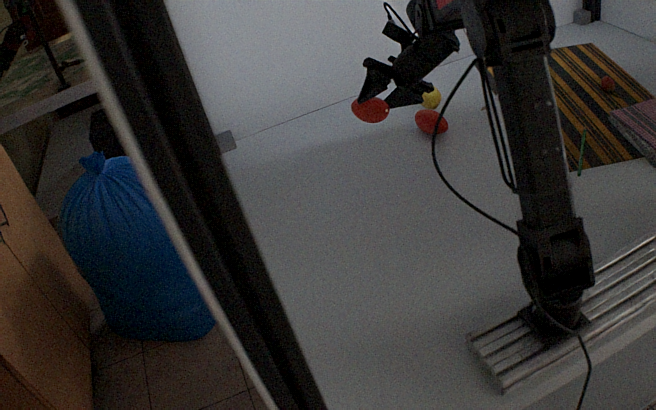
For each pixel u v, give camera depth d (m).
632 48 1.210
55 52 2.570
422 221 0.878
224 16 1.065
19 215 1.557
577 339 0.601
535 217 0.553
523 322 0.642
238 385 1.590
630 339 0.639
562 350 0.596
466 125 1.079
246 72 1.151
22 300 1.351
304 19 1.131
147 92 0.257
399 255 0.828
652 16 1.184
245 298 0.357
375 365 0.678
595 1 1.344
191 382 1.631
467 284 0.751
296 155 1.124
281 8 1.099
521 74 0.521
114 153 2.366
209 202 0.306
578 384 1.110
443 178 0.659
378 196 0.955
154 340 1.800
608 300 0.633
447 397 0.617
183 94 0.256
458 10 0.620
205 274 0.322
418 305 0.741
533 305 0.617
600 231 0.768
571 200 0.547
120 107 0.248
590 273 0.569
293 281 0.832
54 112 3.593
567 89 1.106
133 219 1.498
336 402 0.645
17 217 1.535
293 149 1.146
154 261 1.564
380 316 0.741
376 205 0.937
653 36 1.210
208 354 1.712
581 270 0.587
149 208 1.522
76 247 1.536
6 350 1.146
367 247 0.858
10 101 2.099
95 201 1.493
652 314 0.630
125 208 1.498
